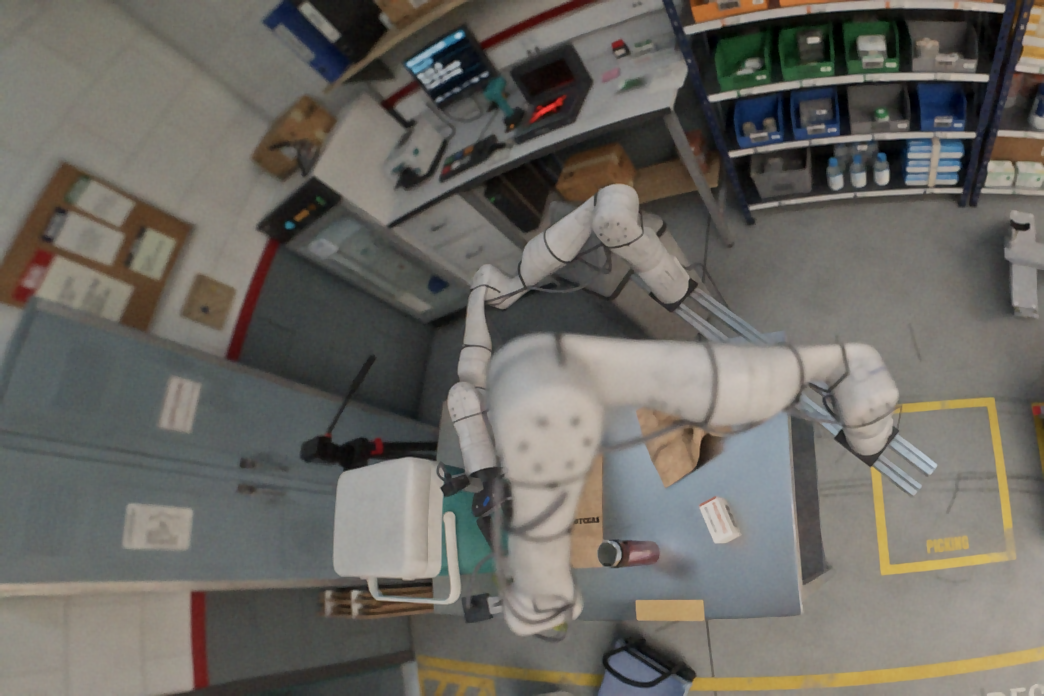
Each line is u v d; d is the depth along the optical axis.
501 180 1.266
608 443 0.925
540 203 1.551
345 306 1.277
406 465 0.571
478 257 1.521
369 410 1.269
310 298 1.063
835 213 2.027
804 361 0.486
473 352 0.664
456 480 0.571
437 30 0.765
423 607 1.397
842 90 1.593
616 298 1.300
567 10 0.945
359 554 0.539
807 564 1.527
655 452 0.917
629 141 1.703
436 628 1.653
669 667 1.564
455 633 1.654
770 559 0.887
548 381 0.250
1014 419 1.851
